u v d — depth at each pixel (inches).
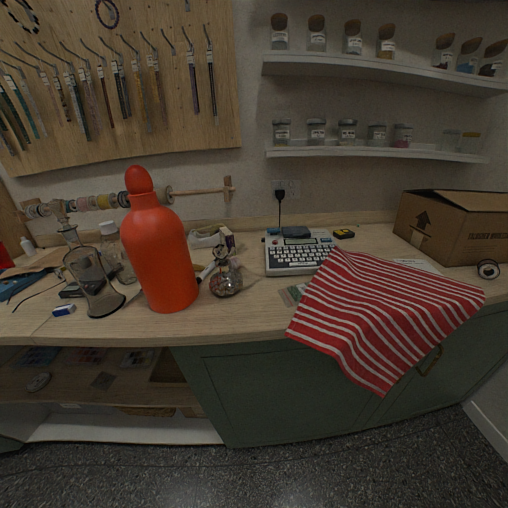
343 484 24.49
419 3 18.30
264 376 16.97
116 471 25.61
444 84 20.63
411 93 23.25
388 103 23.83
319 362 16.63
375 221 31.53
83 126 20.15
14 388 21.15
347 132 22.51
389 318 13.40
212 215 29.44
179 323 13.60
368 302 14.38
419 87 22.89
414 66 18.57
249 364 15.85
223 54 19.41
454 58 21.12
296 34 19.61
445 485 22.92
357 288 16.42
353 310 13.85
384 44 18.13
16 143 20.60
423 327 14.20
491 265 15.55
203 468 26.98
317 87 22.59
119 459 27.07
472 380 25.12
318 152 22.72
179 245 13.30
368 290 16.09
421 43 20.28
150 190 11.93
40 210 22.28
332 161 27.15
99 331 12.72
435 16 18.93
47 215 23.35
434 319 14.02
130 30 17.11
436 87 21.98
